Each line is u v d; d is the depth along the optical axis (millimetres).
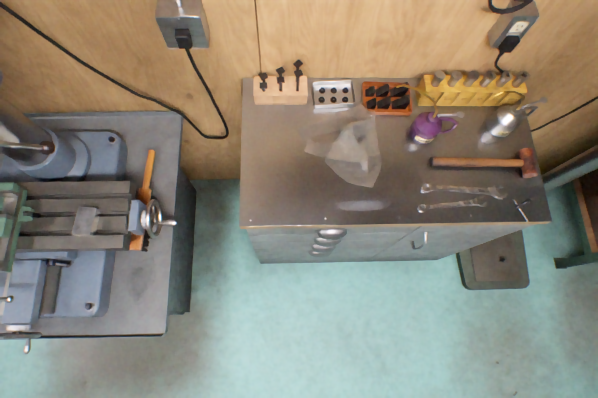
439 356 1739
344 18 911
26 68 1062
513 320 1796
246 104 1104
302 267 1855
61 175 1085
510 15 863
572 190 1768
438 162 1036
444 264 1874
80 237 947
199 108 1298
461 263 1834
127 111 1303
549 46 1015
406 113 1087
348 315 1789
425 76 1060
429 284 1842
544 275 1866
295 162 1050
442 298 1822
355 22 924
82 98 1218
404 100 1074
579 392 1702
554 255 1899
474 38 983
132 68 1077
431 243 1325
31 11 864
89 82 1135
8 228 902
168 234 1162
